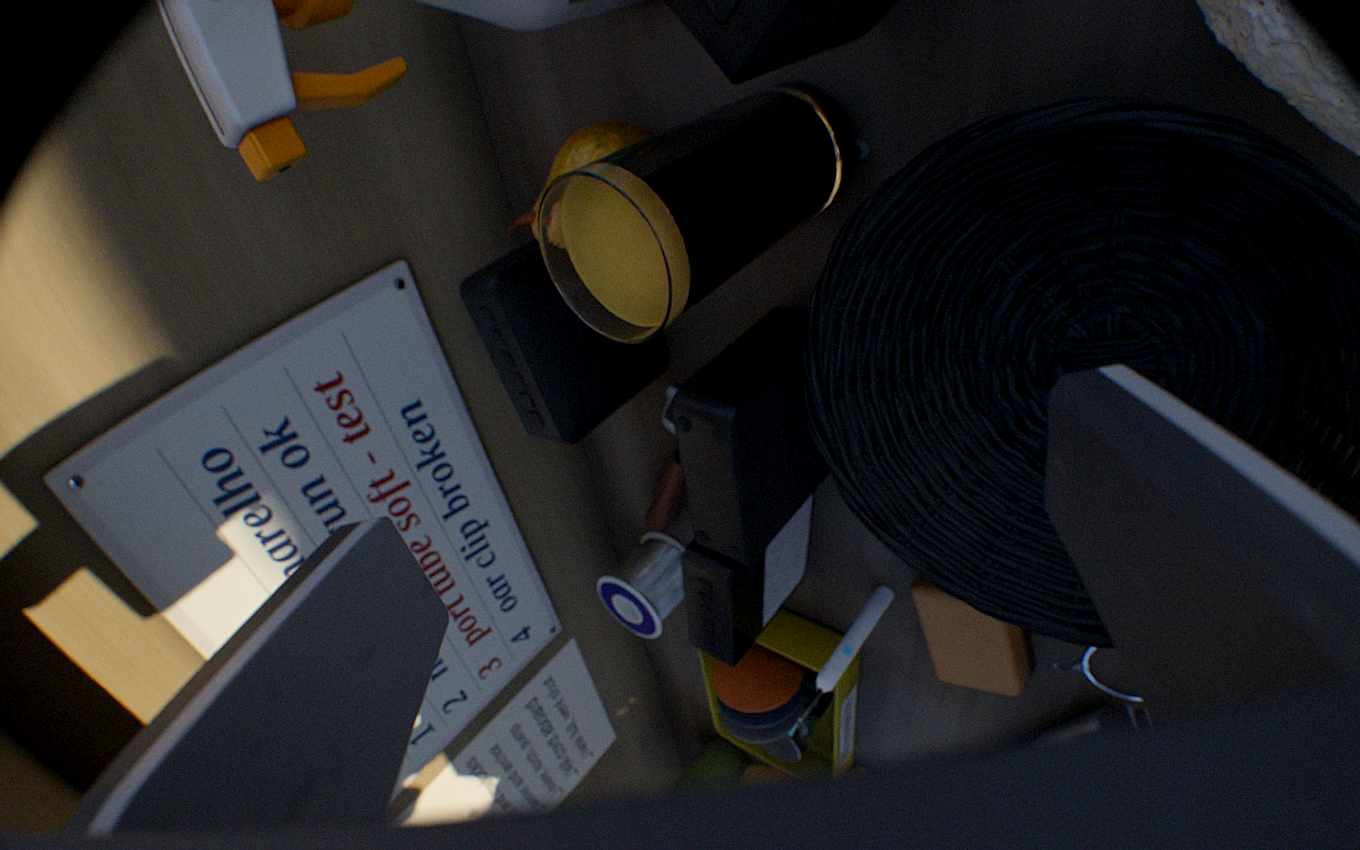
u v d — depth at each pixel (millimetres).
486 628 600
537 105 403
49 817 280
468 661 595
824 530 506
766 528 400
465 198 449
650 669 883
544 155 427
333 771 75
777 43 213
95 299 296
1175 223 251
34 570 310
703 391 336
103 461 319
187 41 178
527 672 681
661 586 621
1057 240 282
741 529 373
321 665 76
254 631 71
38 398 289
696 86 338
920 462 370
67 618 331
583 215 254
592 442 615
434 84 399
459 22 392
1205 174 208
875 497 371
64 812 304
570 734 781
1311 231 193
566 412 421
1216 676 52
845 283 298
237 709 64
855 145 310
